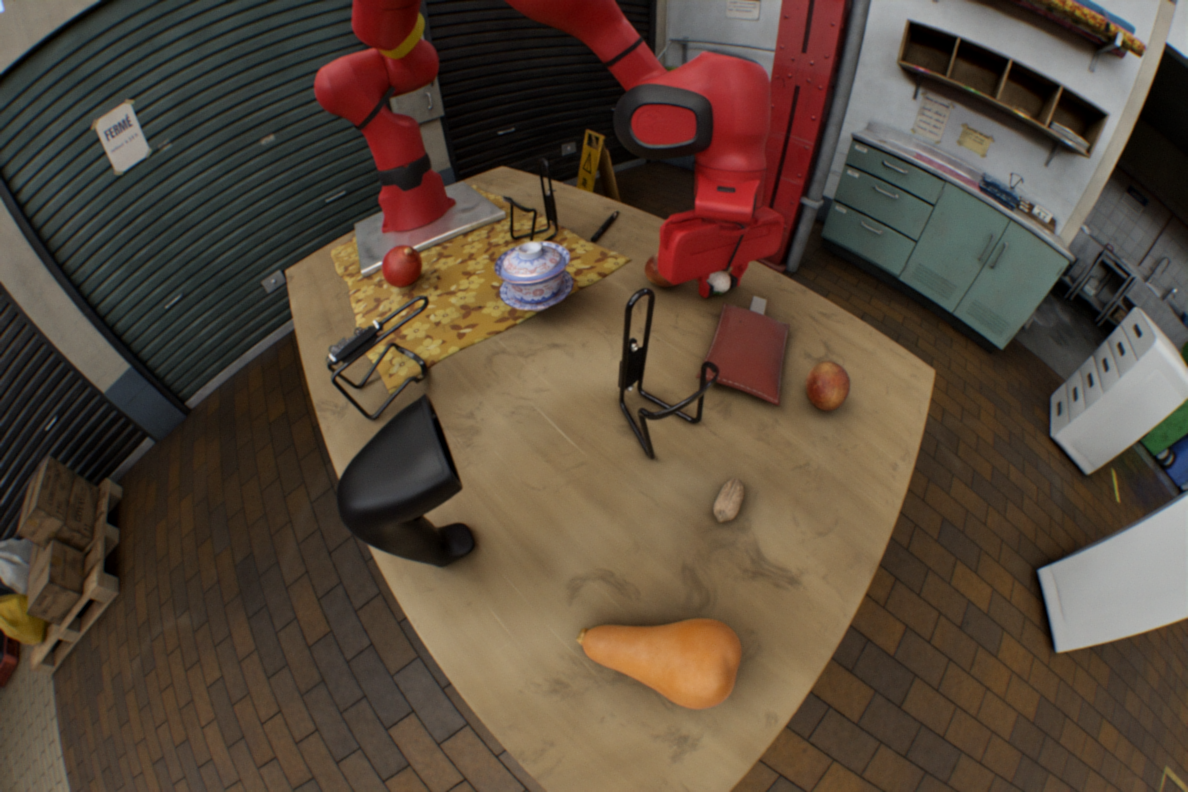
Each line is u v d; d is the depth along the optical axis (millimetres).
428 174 631
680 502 318
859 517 293
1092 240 1617
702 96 288
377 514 166
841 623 232
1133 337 599
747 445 354
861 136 1479
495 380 415
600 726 198
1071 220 944
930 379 403
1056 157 848
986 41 792
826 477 324
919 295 1794
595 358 434
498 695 211
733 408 384
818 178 1491
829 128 1282
